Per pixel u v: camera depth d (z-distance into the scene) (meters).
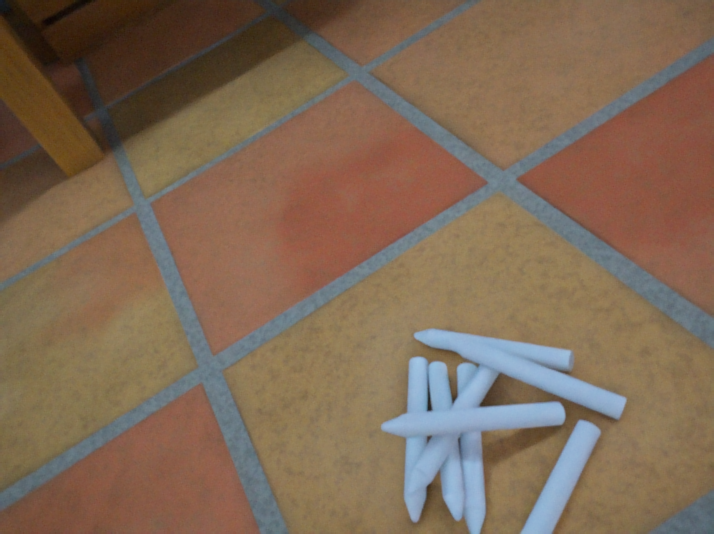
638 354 0.441
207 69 0.988
